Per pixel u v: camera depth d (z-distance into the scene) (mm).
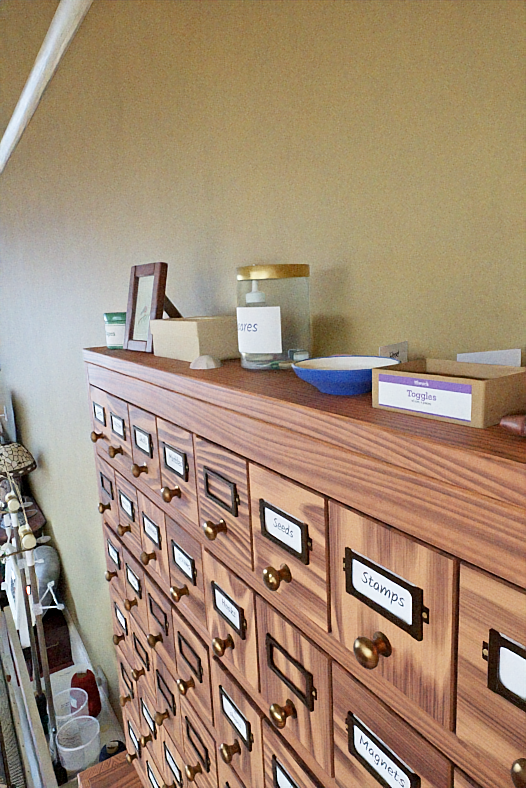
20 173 2205
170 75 887
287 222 664
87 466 1878
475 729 286
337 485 361
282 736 491
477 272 445
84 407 1788
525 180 400
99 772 1047
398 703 338
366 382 402
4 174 2578
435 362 390
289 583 432
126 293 1242
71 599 2633
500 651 264
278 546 439
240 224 761
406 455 302
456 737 300
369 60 514
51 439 2475
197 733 685
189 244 915
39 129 1786
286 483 414
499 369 350
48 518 2944
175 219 950
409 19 468
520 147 400
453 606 288
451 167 453
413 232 497
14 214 2487
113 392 807
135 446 734
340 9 537
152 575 765
